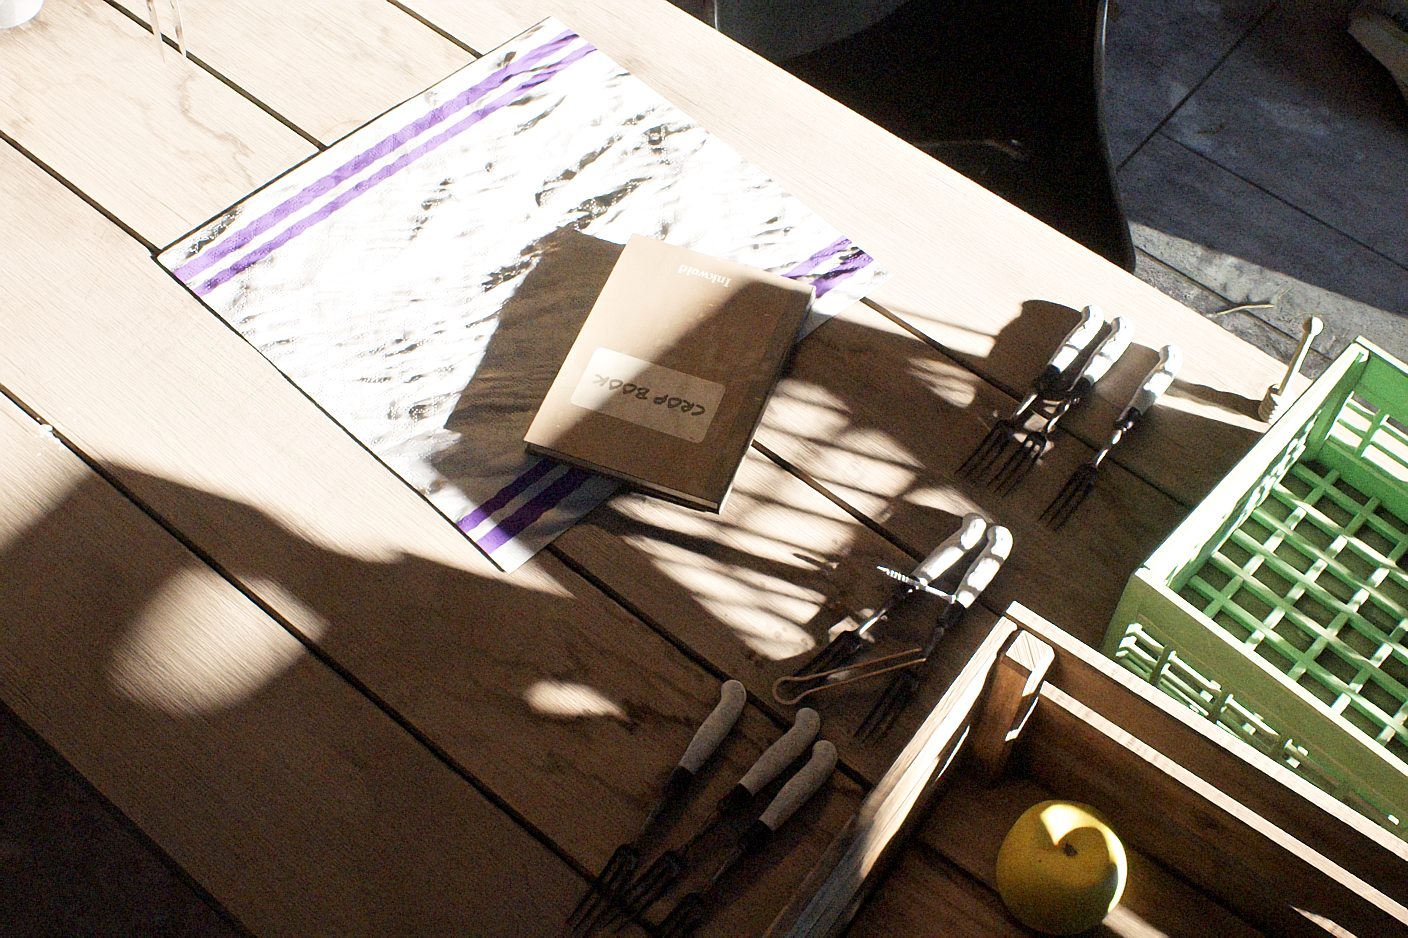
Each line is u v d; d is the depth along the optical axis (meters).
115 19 1.490
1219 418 1.280
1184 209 2.441
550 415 1.245
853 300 1.333
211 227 1.360
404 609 1.176
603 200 1.384
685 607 1.181
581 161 1.407
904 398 1.283
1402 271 2.386
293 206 1.373
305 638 1.164
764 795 1.107
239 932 1.074
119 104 1.434
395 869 1.074
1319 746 1.023
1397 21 2.583
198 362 1.288
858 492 1.236
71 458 1.238
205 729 1.124
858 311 1.328
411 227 1.365
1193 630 1.042
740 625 1.175
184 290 1.326
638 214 1.376
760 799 1.105
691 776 1.103
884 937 1.046
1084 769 1.070
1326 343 2.313
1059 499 1.237
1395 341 2.317
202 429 1.255
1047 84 2.355
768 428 1.266
